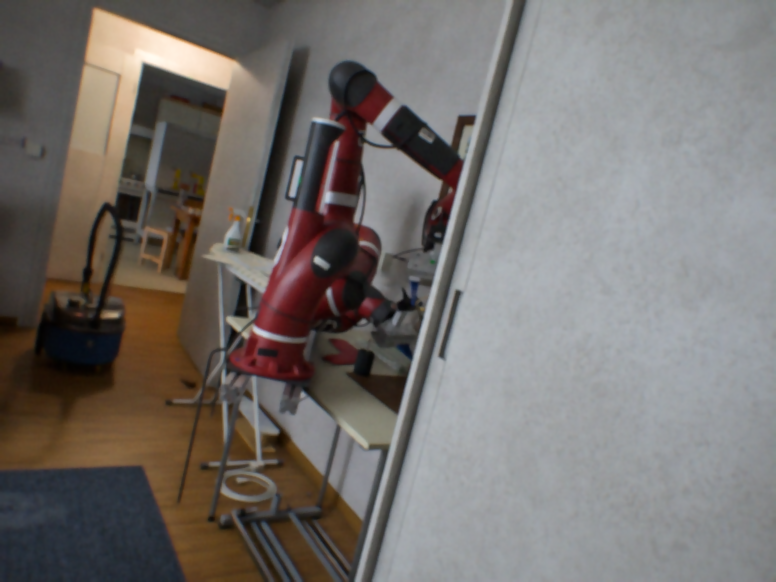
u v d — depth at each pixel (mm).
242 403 2969
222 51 3854
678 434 725
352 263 1412
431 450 1101
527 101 1022
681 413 726
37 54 3325
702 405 706
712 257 721
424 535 1084
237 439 2798
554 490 863
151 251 7842
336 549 2064
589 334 851
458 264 1112
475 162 1090
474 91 2042
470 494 1002
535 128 997
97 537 1835
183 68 5222
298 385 1341
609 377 815
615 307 823
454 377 1077
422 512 1098
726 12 749
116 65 4855
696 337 724
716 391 695
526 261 972
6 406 2541
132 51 4983
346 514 2316
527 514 898
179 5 3661
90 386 2977
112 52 4812
